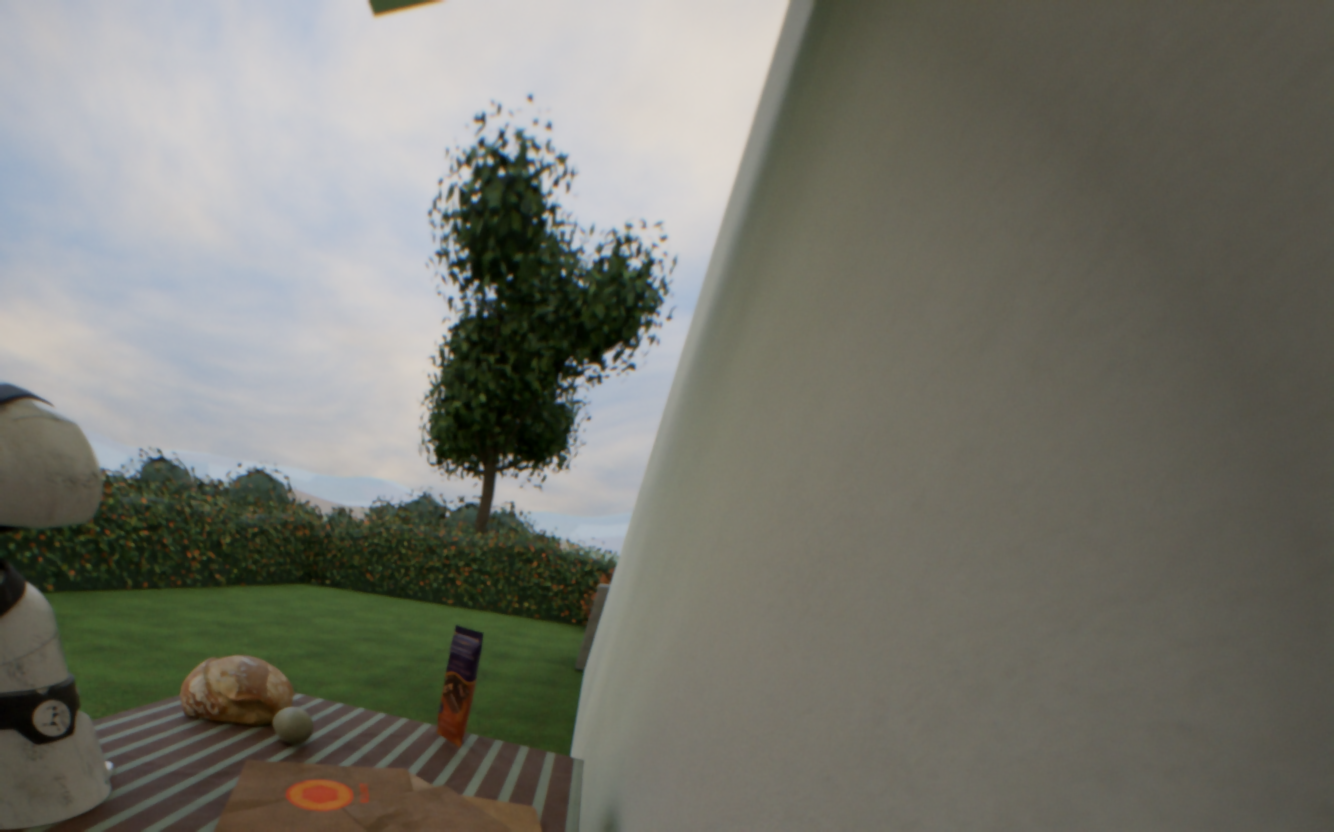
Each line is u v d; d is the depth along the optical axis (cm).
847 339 36.6
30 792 47.7
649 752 64.7
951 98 30.8
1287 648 9.2
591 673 328.3
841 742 22.5
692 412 146.0
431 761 75.4
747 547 46.9
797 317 53.5
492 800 65.1
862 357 32.9
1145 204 14.9
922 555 20.6
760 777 29.8
